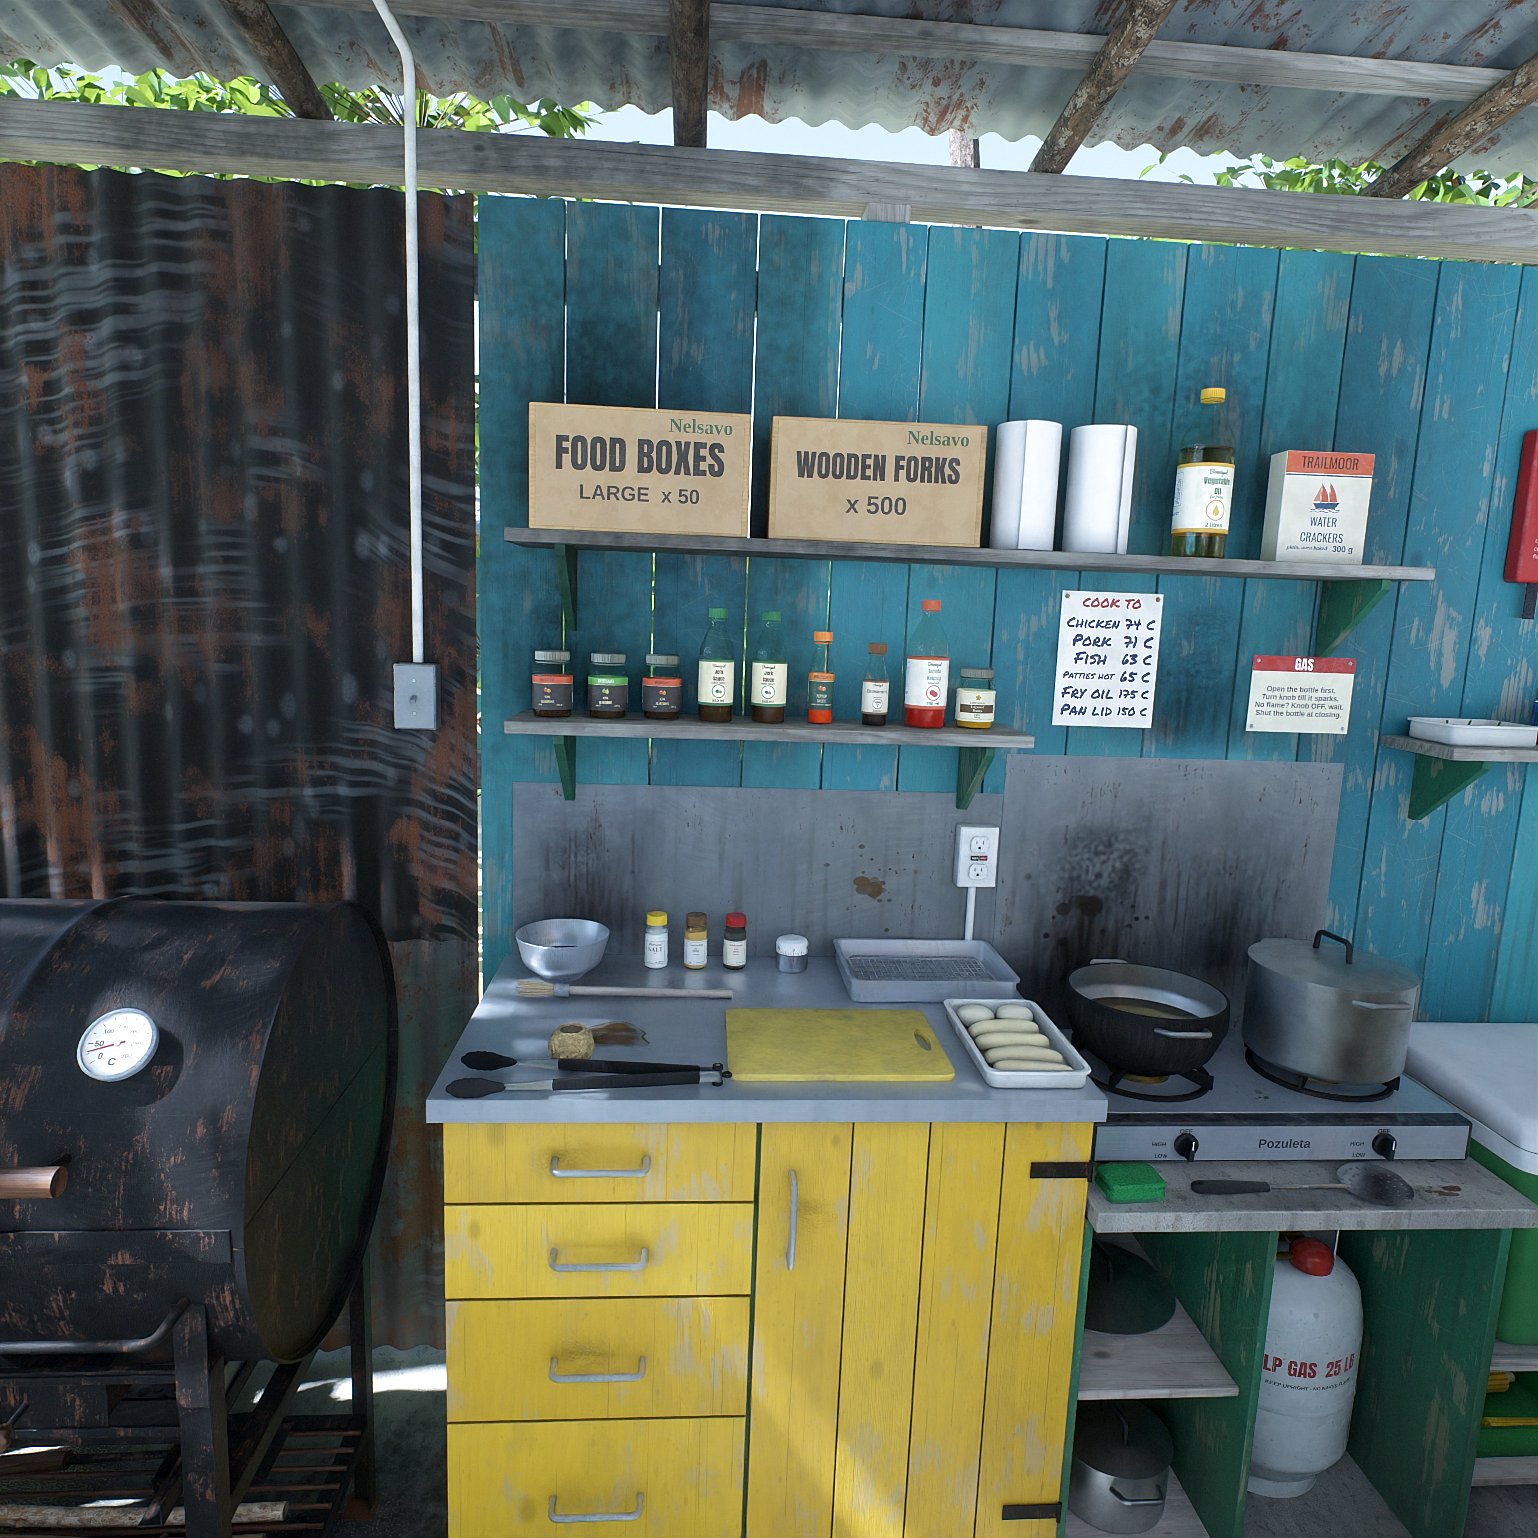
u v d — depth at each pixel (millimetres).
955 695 1978
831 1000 1813
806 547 1713
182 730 1882
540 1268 1475
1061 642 1973
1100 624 1973
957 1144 1494
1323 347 1926
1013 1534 1606
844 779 1987
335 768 1928
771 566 1914
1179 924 2083
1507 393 1967
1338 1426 1810
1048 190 1867
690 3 1463
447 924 1984
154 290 1764
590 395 1841
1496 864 2118
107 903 1321
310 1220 1335
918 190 1851
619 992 1779
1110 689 1995
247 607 1870
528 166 1797
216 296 1780
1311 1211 1534
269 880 1936
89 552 1825
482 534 1868
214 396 1800
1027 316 1878
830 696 1846
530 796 1945
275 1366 2078
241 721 1900
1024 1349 1556
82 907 1324
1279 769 2047
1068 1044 1591
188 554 1846
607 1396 1515
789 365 1861
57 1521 1504
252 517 1834
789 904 2016
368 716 1917
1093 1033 1705
